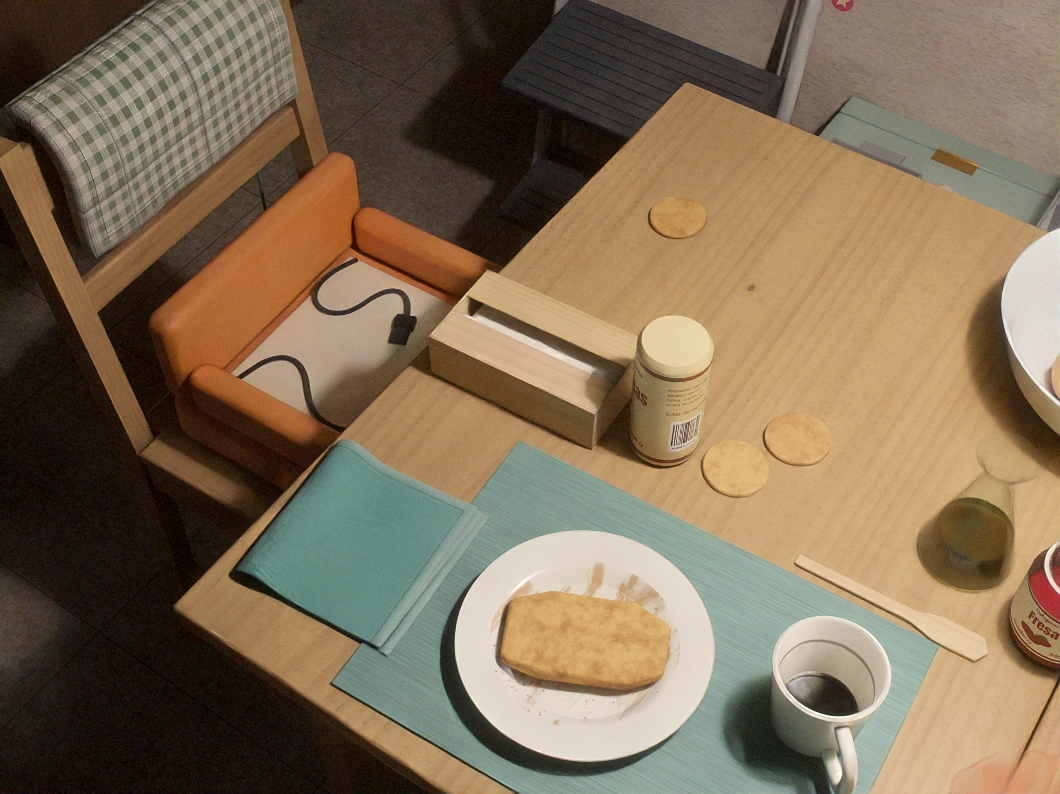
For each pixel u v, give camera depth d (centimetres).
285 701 183.6
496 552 109.8
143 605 192.9
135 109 130.9
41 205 129.3
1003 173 182.4
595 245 132.3
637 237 133.1
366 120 260.4
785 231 133.6
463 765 98.5
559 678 100.5
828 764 95.9
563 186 213.2
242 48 140.3
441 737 99.6
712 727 100.1
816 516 112.3
